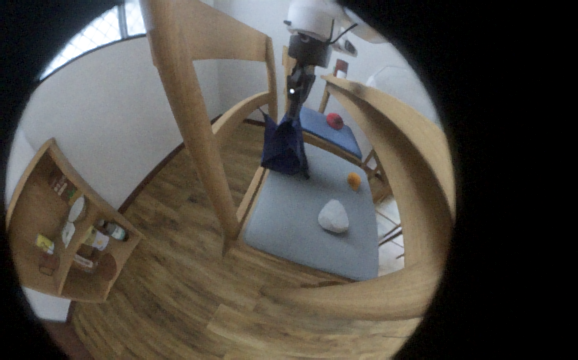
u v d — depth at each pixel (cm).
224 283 55.9
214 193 16.3
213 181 14.8
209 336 41.0
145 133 71.6
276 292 33.3
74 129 28.3
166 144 93.3
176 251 64.6
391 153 8.8
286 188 29.7
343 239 21.9
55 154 14.5
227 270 59.4
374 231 21.9
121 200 73.3
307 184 29.9
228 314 47.5
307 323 40.8
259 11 29.4
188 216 75.7
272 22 36.9
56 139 20.6
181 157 105.4
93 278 44.9
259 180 36.8
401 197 6.7
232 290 54.0
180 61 5.5
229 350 36.5
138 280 54.5
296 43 9.2
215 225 72.4
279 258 23.8
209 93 106.2
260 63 76.4
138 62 37.1
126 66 33.1
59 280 17.2
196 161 12.6
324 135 46.0
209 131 10.9
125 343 30.6
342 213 21.6
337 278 19.8
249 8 28.2
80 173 40.5
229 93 114.7
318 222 24.4
